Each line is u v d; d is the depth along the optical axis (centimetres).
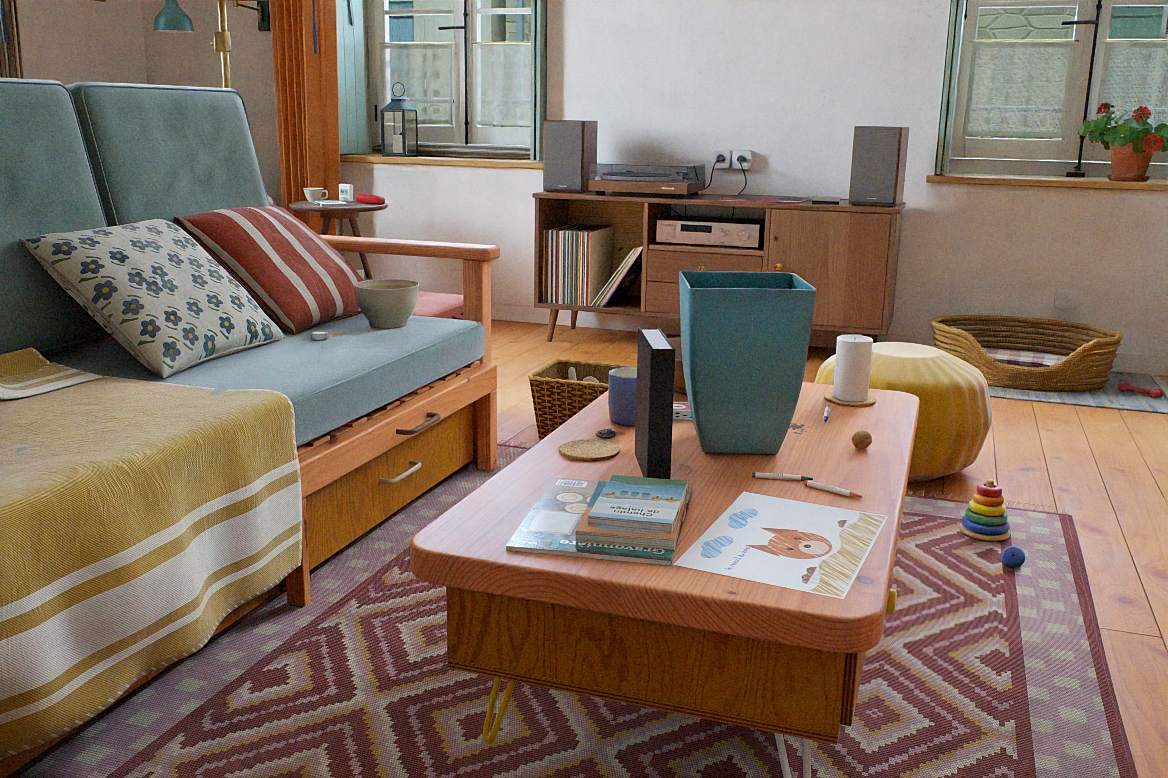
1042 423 354.6
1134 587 230.1
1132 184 413.3
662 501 144.2
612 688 137.6
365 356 241.4
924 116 434.1
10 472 157.1
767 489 159.9
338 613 210.3
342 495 230.6
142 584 159.8
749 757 165.5
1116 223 420.2
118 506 159.2
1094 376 393.9
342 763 162.0
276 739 167.9
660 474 159.9
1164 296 420.5
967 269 442.0
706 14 452.9
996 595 223.8
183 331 223.0
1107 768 164.3
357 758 163.3
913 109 434.9
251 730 170.2
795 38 443.5
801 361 168.8
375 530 252.3
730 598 123.5
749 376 169.8
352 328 268.8
